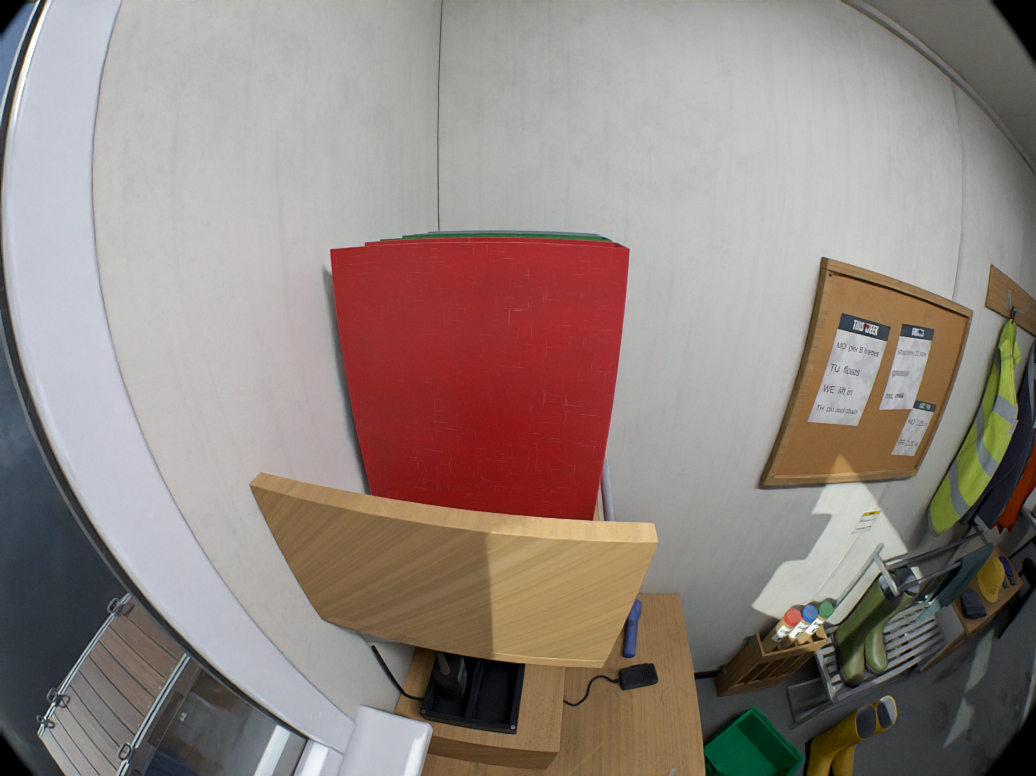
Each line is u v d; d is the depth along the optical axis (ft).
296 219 0.823
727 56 1.298
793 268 1.748
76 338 0.285
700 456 2.350
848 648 2.576
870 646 2.453
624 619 0.737
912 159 1.188
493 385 1.025
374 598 0.830
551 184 1.795
